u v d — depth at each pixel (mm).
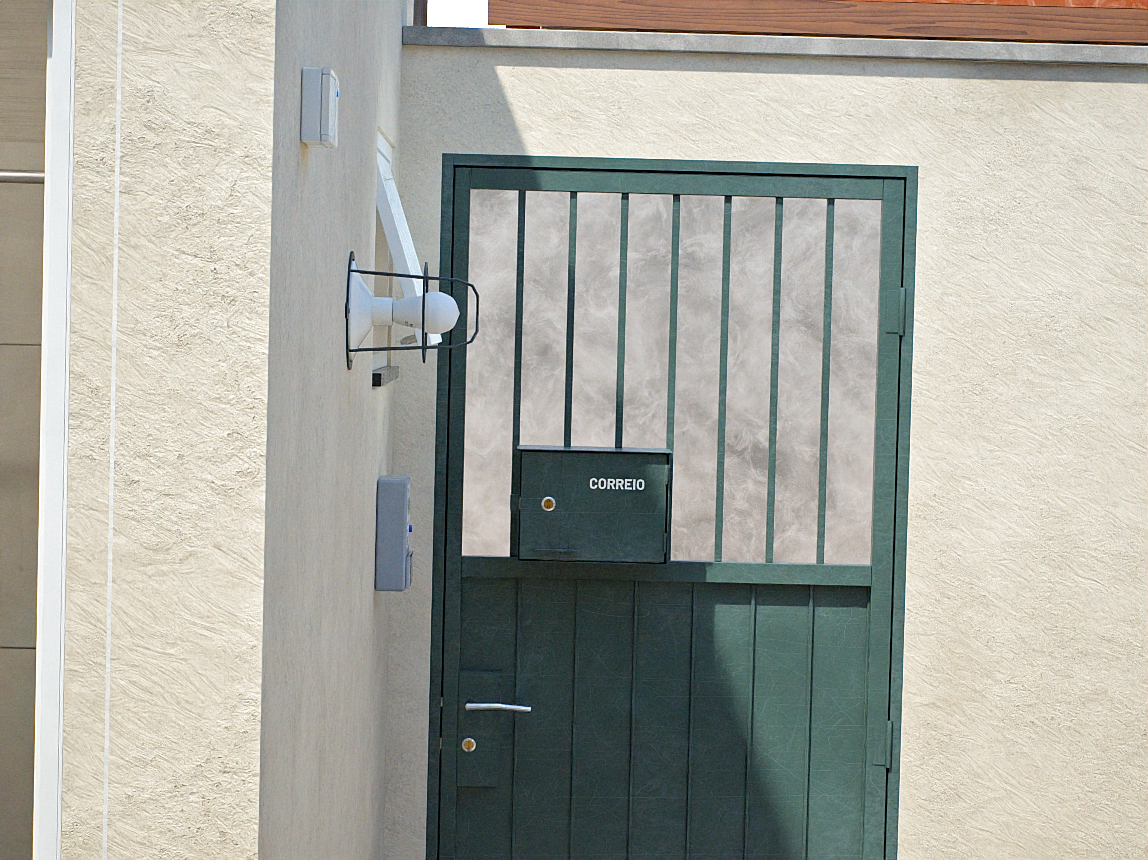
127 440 2645
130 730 2657
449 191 5182
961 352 5213
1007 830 5253
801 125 5189
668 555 5231
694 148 5187
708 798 5268
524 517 5110
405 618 5215
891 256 5206
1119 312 5215
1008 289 5209
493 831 5263
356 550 4136
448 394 5228
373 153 4323
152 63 2630
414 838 5233
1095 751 5250
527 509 5110
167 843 2662
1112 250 5210
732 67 5182
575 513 5112
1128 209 5207
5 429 5178
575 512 5112
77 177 2634
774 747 5266
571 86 5178
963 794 5249
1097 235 5208
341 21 3533
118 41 2629
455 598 5219
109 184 2634
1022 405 5219
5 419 5177
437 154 5179
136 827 2661
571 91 5178
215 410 2646
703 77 5182
